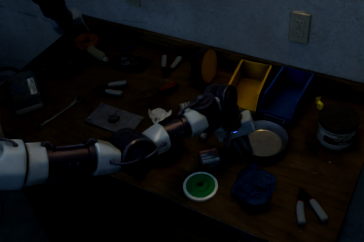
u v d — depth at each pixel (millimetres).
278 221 1193
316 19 1389
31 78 1692
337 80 1467
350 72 1450
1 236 2314
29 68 1788
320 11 1365
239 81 1604
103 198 2125
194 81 1638
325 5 1345
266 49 1558
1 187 897
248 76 1609
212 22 1600
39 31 2162
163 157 1369
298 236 1156
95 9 1863
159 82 1652
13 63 2479
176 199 1273
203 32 1651
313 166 1312
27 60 2386
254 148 1367
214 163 1331
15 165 895
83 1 1868
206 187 1275
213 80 1633
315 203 1202
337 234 1151
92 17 1887
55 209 2105
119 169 1047
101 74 1718
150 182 1324
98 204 2103
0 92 1694
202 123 1143
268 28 1498
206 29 1634
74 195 2154
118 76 1700
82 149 1002
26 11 2110
